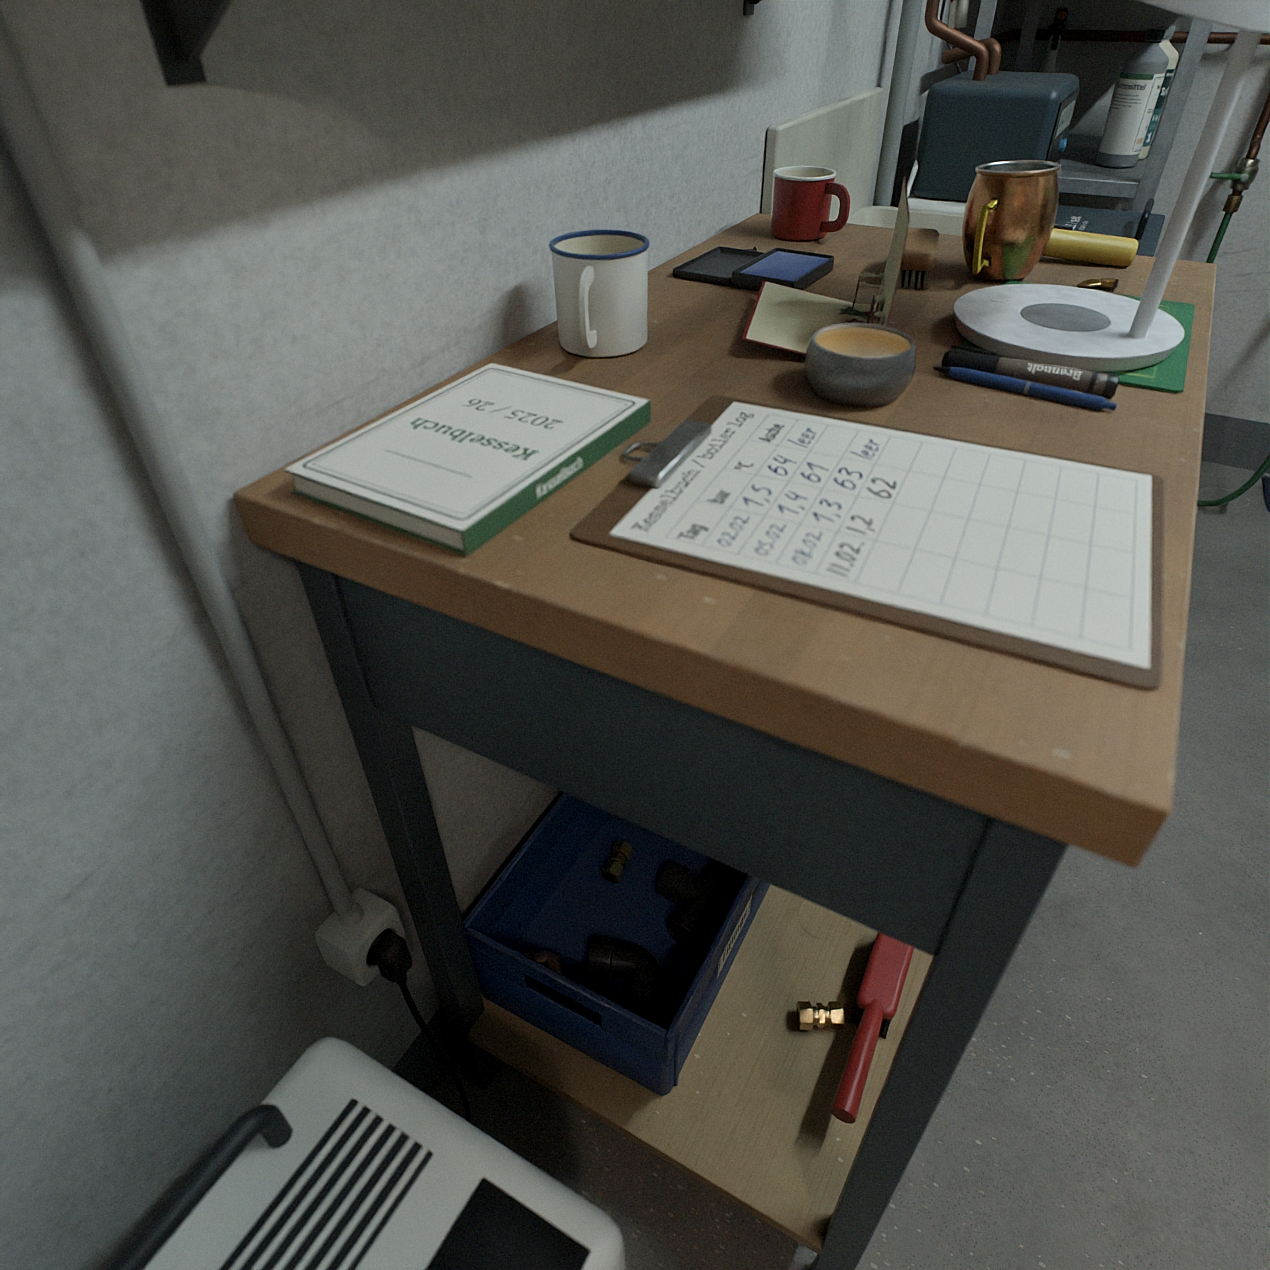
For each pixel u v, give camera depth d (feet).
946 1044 1.724
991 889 1.410
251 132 1.618
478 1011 3.277
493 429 1.894
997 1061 3.654
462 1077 3.628
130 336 1.534
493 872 3.463
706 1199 3.259
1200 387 2.177
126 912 1.910
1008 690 1.286
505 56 2.144
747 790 1.607
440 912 2.780
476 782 3.120
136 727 1.789
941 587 1.475
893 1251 3.121
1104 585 1.474
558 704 1.756
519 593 1.511
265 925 2.335
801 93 3.827
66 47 1.315
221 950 2.214
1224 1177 3.297
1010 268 2.831
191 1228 1.642
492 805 3.282
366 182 1.886
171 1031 2.143
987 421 2.032
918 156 4.963
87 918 1.824
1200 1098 3.526
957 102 4.712
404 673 1.995
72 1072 1.912
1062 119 4.755
